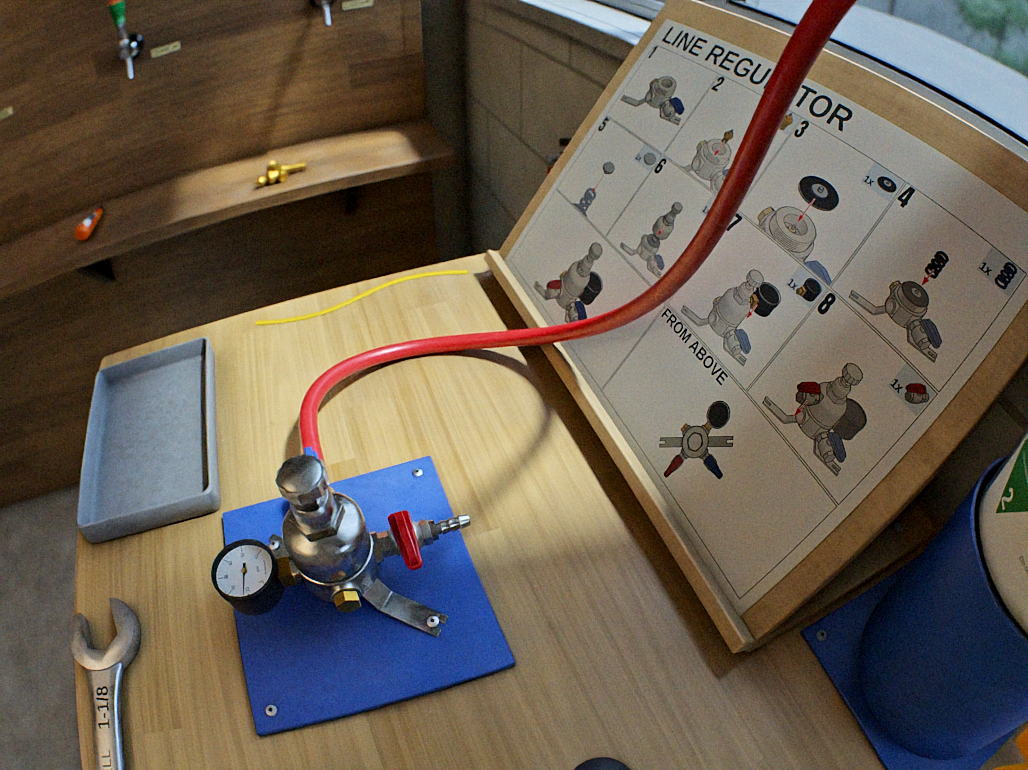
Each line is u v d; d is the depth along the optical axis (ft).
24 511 4.755
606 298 1.689
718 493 1.303
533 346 1.908
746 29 1.432
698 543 1.315
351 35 3.620
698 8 1.585
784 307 1.253
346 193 3.951
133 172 3.580
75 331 4.108
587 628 1.264
